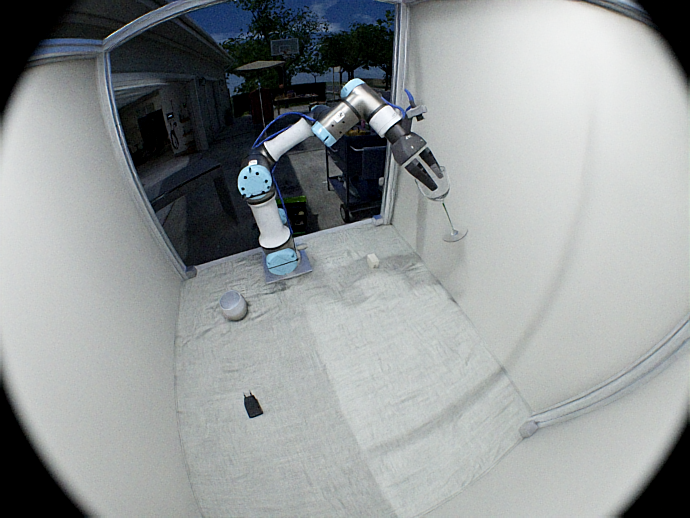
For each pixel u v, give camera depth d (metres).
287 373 0.516
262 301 0.681
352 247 0.874
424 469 0.326
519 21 0.176
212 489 0.235
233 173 3.414
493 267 0.503
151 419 0.260
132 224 0.439
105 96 0.208
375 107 0.385
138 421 0.215
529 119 0.289
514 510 0.098
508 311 0.473
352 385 0.501
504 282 0.475
